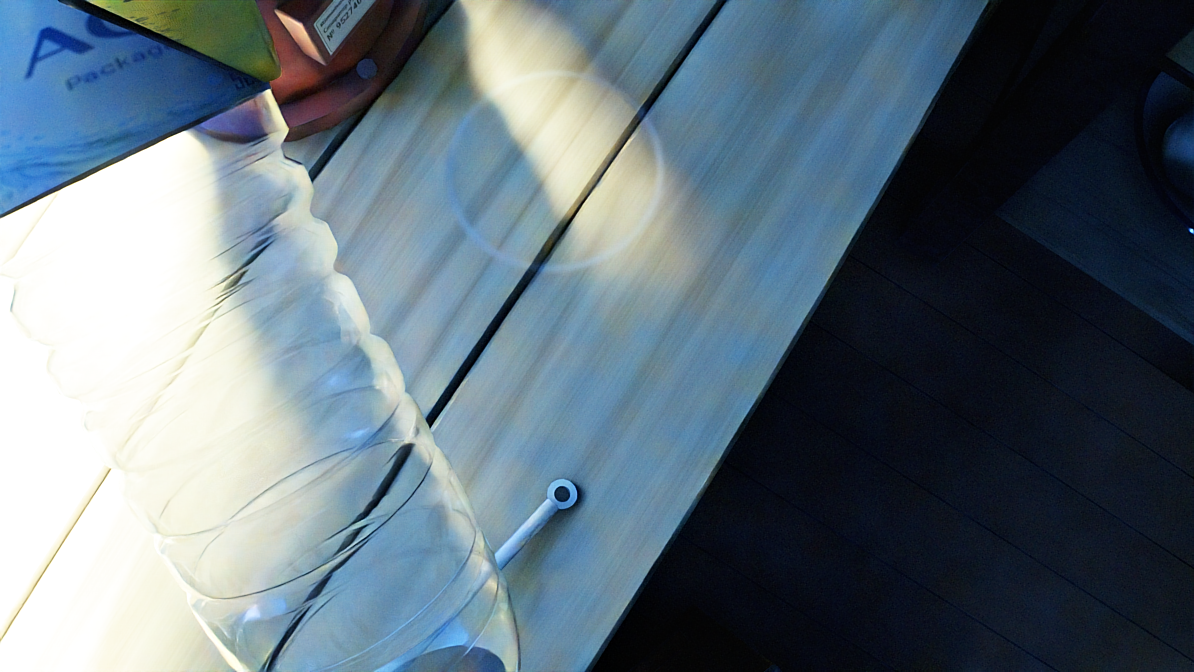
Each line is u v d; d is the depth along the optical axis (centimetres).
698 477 48.8
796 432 129.2
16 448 49.4
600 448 49.2
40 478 49.0
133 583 47.7
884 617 123.3
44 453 49.4
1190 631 121.8
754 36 54.6
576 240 51.8
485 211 52.2
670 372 50.0
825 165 52.6
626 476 48.8
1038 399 129.8
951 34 54.6
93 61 13.1
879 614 123.4
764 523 126.5
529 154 53.0
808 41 54.5
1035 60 117.7
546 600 47.4
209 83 14.4
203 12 11.1
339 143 53.8
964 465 127.8
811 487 127.5
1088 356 131.1
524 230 51.9
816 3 55.1
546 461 49.1
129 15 10.2
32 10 12.9
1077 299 133.1
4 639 47.1
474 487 48.8
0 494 48.8
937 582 124.2
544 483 48.8
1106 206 113.0
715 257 51.5
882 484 127.4
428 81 54.1
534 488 48.7
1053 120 88.8
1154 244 111.8
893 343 131.9
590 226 51.9
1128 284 110.6
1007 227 135.7
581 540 48.1
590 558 47.9
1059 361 131.0
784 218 51.9
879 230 135.7
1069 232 112.2
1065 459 127.7
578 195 52.4
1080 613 122.8
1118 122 115.7
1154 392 129.7
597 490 48.7
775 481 127.7
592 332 50.6
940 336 132.0
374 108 53.8
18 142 12.9
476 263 51.5
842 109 53.4
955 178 109.8
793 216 51.9
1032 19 137.7
